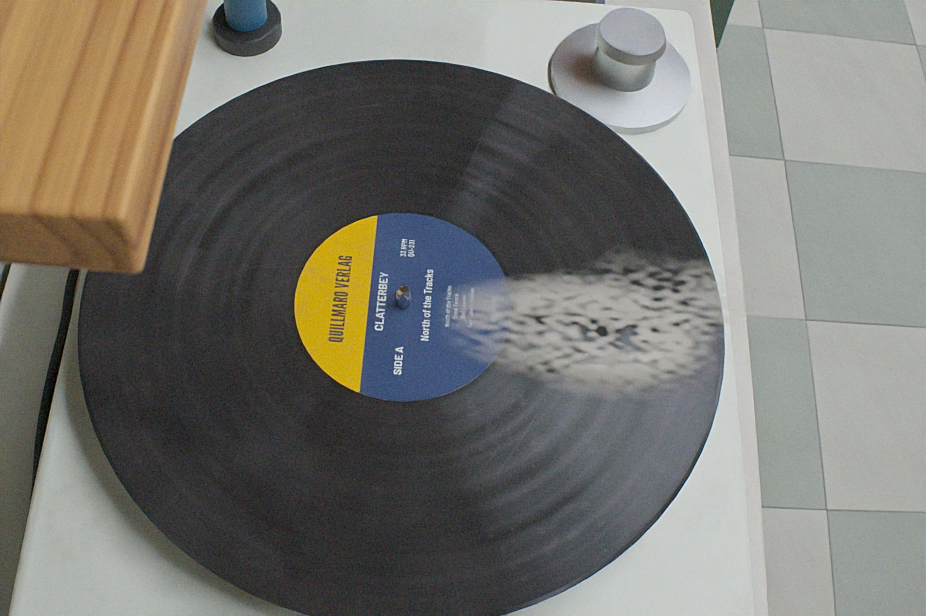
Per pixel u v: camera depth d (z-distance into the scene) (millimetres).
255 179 563
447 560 460
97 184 224
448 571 457
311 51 647
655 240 549
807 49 1986
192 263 536
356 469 481
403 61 608
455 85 600
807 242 1754
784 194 1806
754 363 1635
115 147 230
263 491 474
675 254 545
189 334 515
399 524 468
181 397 497
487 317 523
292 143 576
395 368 507
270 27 641
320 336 515
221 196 557
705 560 488
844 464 1546
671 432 493
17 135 231
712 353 515
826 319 1677
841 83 1944
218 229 546
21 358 724
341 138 579
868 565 1463
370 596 450
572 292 530
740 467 515
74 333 544
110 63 242
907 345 1655
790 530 1492
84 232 225
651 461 485
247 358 509
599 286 533
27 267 762
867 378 1623
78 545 485
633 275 537
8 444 690
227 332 516
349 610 447
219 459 482
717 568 486
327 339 515
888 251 1748
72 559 482
